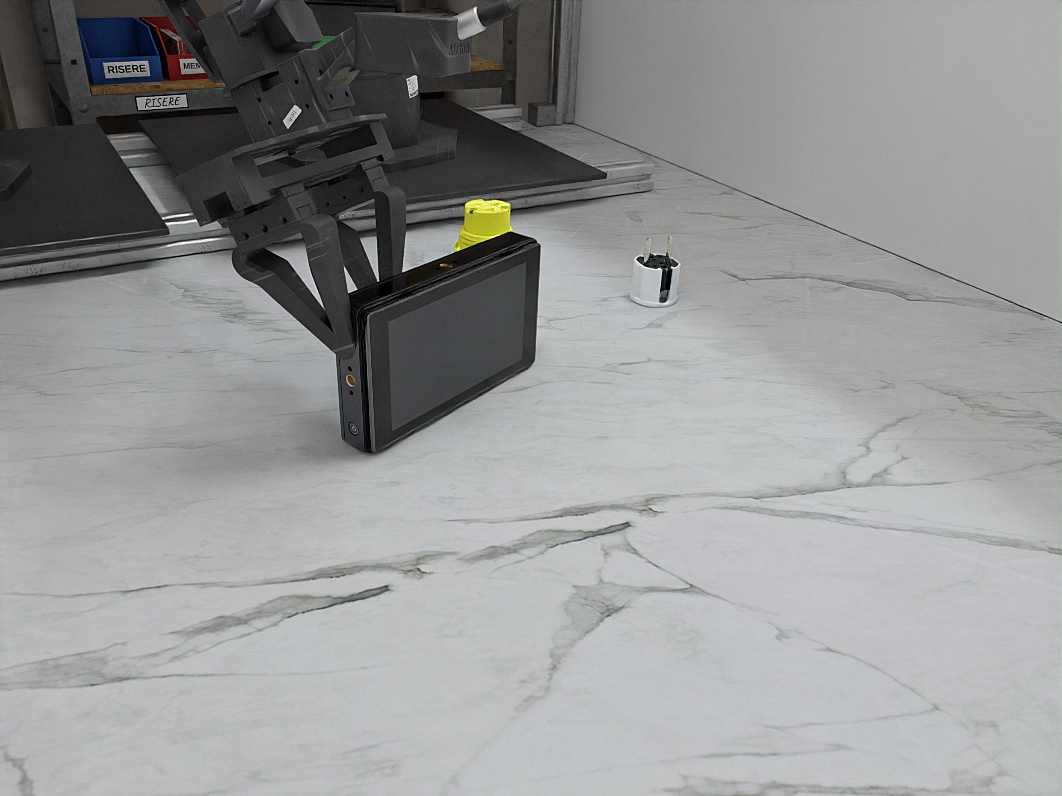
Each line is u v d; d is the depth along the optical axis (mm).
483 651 386
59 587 409
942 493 504
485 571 431
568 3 1169
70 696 355
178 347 618
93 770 327
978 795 334
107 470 489
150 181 941
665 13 1044
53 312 657
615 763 339
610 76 1160
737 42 957
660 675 378
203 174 410
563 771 335
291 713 353
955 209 780
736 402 585
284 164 887
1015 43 704
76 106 1579
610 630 400
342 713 354
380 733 346
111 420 533
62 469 488
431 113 1109
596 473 507
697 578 433
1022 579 443
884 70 810
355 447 519
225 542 441
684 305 719
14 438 512
